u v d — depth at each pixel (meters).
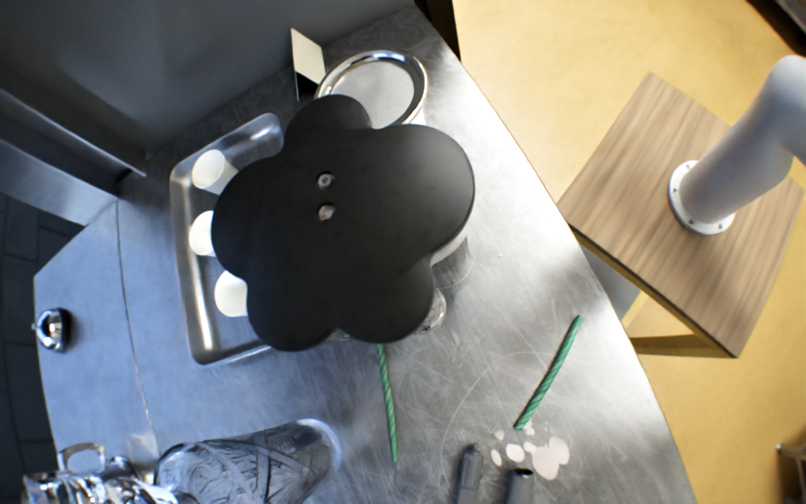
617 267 0.524
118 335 0.457
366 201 0.169
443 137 0.170
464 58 1.608
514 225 0.385
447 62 0.459
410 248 0.159
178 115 0.518
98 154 0.483
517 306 0.362
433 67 0.461
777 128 0.256
